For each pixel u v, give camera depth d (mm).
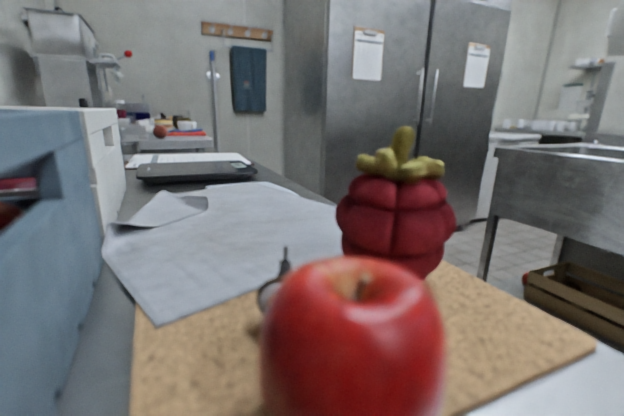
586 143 1754
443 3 2332
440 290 259
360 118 2315
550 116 4072
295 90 2626
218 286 254
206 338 198
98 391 165
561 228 1290
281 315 119
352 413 103
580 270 1655
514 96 3990
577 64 3550
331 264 144
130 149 1111
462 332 210
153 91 2460
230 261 297
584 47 3686
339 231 378
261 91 2688
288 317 116
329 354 104
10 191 286
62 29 1269
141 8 2296
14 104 1319
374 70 2250
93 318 221
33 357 135
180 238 346
